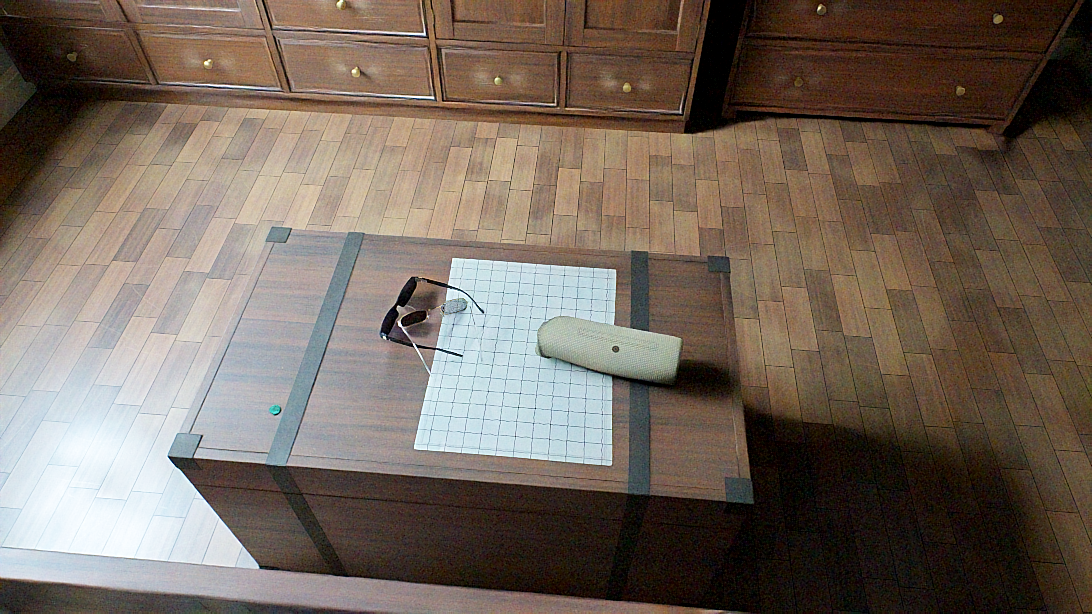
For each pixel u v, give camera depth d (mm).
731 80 2316
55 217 2105
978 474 1615
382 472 1087
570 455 1107
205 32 2211
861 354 1820
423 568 1390
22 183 2196
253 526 1296
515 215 2126
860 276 1986
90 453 1630
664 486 1076
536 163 2274
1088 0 2509
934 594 1449
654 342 1152
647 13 2044
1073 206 2170
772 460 1633
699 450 1115
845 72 2262
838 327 1874
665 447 1118
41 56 2322
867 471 1618
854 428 1686
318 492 1159
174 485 1583
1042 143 2359
